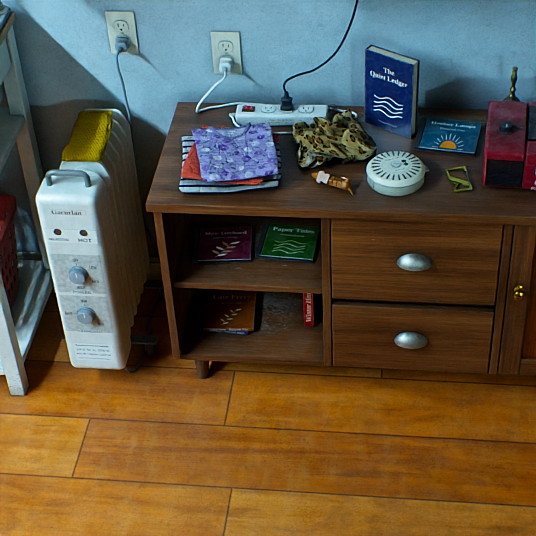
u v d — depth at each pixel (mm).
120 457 2929
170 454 2929
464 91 2900
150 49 2923
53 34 2927
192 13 2845
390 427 2963
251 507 2795
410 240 2673
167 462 2910
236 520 2769
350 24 2766
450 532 2717
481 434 2933
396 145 2801
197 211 2672
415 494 2803
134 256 3119
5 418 3044
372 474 2854
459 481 2826
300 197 2666
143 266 3250
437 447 2908
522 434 2927
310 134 2761
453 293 2761
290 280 2861
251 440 2951
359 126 2802
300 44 2866
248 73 2936
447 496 2794
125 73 2977
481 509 2761
